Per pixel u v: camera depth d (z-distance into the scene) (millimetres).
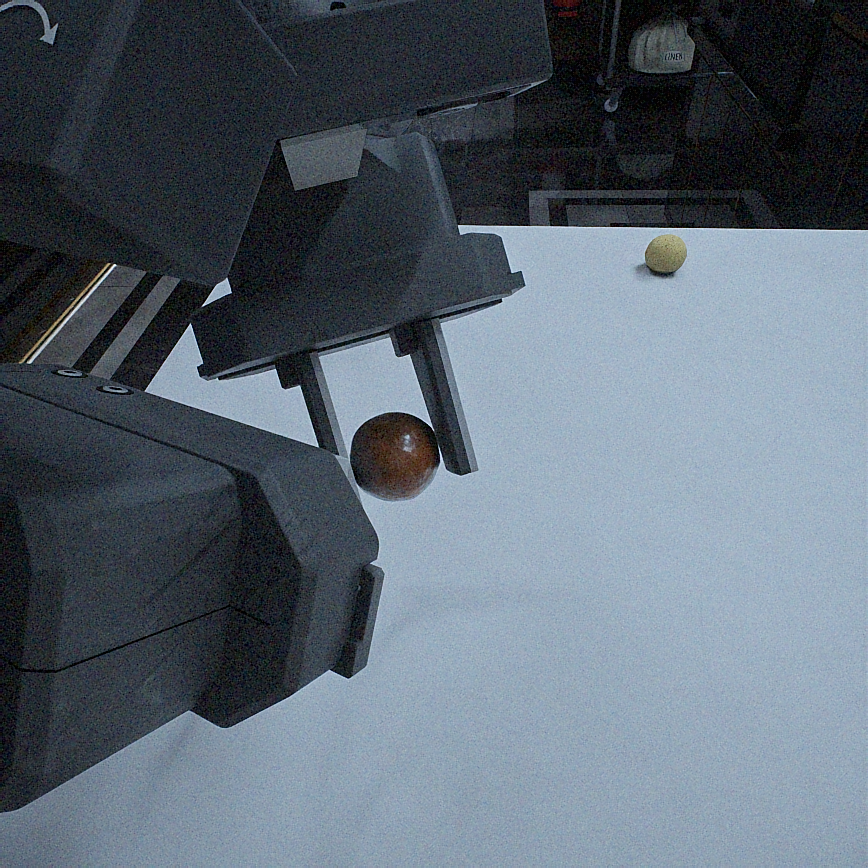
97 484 107
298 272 240
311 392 250
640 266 733
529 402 574
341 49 176
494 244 259
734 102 1591
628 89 3580
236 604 131
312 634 128
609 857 324
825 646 399
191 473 122
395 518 486
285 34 172
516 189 2708
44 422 135
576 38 3600
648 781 349
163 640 118
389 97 182
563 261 748
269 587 127
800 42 1216
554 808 341
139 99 69
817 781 345
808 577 435
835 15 1107
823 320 644
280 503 126
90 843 339
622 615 420
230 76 78
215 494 124
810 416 546
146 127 70
